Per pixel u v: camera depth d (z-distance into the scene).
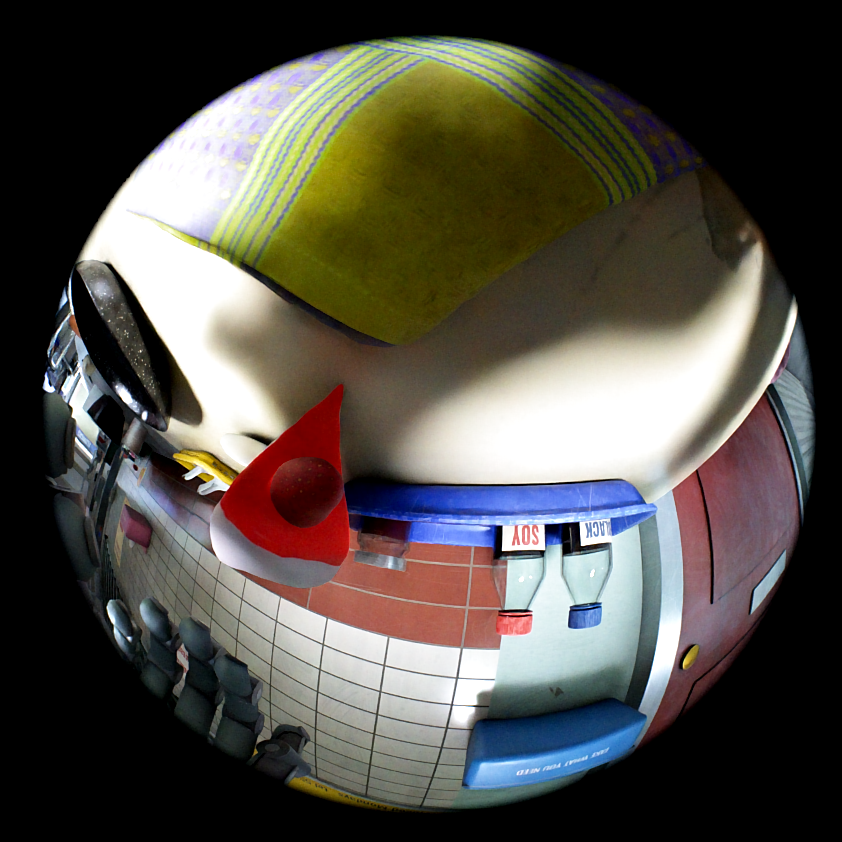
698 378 0.070
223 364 0.112
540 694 0.148
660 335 0.064
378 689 0.187
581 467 0.158
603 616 0.196
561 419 0.118
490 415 0.124
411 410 0.129
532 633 0.213
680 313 0.052
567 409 0.111
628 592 0.203
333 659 0.219
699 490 0.214
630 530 0.257
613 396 0.097
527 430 0.130
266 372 0.116
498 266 0.050
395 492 0.198
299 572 0.090
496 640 0.219
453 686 0.183
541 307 0.072
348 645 0.234
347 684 0.191
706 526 0.175
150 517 0.416
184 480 0.485
